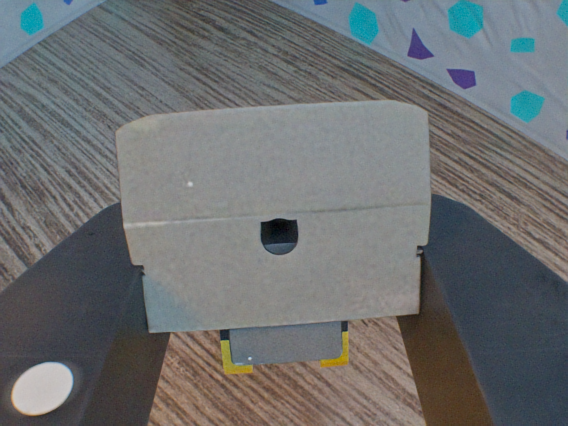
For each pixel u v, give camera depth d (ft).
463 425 0.194
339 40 1.630
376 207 0.253
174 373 0.997
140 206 0.248
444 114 1.443
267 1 1.759
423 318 0.262
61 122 1.391
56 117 1.403
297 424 0.946
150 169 0.244
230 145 0.244
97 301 0.229
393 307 0.264
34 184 1.261
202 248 0.254
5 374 0.185
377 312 0.265
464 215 0.299
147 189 0.246
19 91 1.472
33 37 1.591
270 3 1.751
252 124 0.242
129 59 1.555
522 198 1.274
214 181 0.247
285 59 1.562
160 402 0.961
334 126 0.243
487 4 1.191
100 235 0.285
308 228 0.254
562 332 0.202
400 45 1.514
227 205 0.250
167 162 0.244
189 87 1.478
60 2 1.595
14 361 0.192
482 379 0.181
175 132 0.241
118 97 1.451
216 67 1.533
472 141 1.385
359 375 1.004
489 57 1.312
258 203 0.250
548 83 1.231
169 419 0.943
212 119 0.241
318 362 1.019
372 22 1.521
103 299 0.231
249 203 0.250
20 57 1.575
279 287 0.260
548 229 1.220
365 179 0.250
